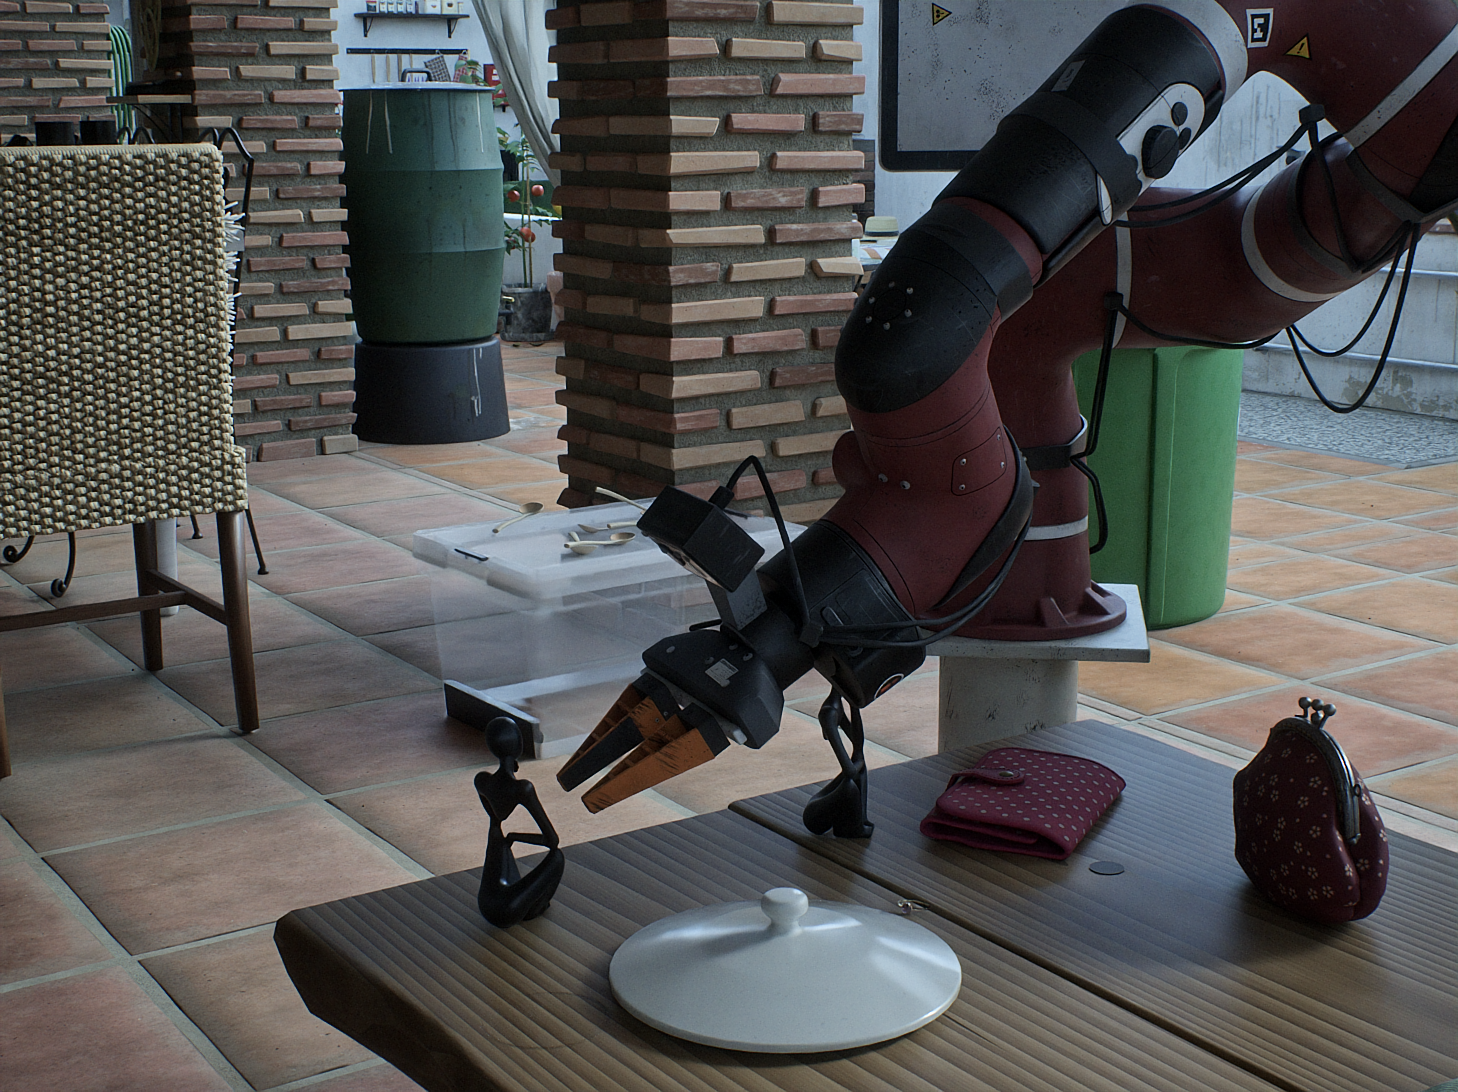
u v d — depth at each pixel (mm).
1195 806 1351
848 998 1026
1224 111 9025
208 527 4949
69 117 7438
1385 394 6660
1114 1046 1010
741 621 1188
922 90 1709
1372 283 6648
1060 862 1253
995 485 1199
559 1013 1052
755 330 3761
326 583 4354
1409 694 3478
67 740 3284
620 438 3844
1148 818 1329
